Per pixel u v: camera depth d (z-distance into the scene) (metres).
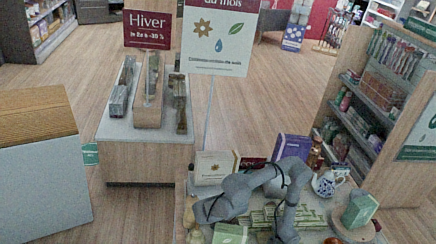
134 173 2.292
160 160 2.251
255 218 1.242
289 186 0.962
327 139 3.028
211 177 1.297
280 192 1.423
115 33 5.416
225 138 3.159
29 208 1.758
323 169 1.699
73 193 1.867
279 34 6.965
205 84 4.172
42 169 1.663
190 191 1.313
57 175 1.735
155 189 2.422
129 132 2.154
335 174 1.477
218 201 0.867
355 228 1.306
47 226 1.903
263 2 6.255
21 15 3.572
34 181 1.677
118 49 4.796
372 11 5.557
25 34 3.703
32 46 3.797
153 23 1.833
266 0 6.744
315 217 1.293
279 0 6.781
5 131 1.571
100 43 4.905
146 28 1.844
